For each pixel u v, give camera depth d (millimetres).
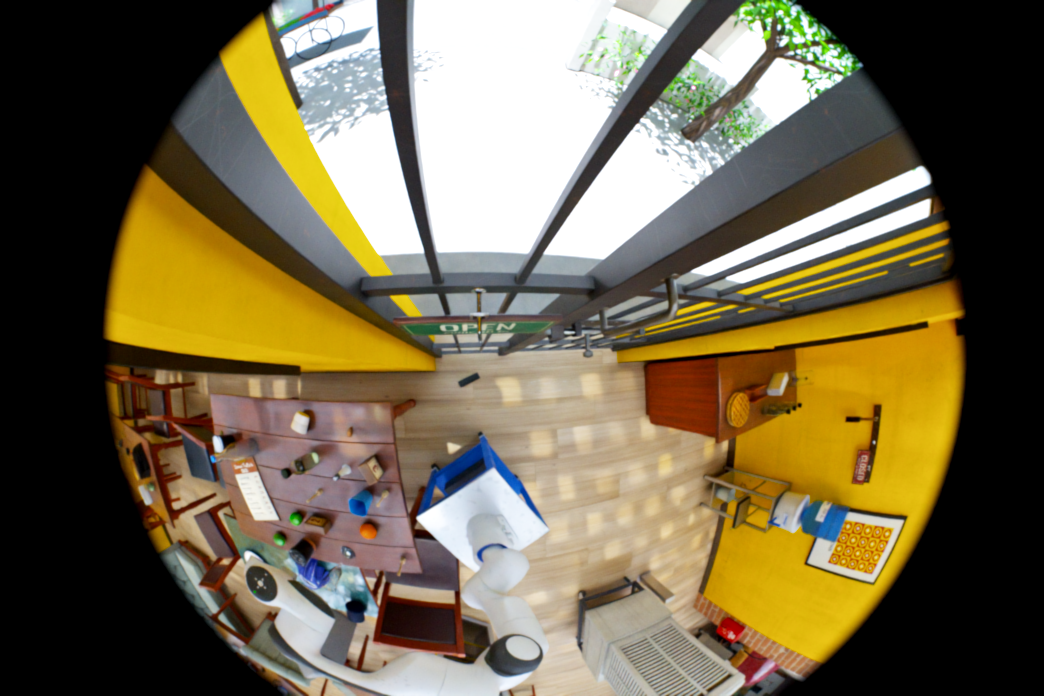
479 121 1838
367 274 343
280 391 1275
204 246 72
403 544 742
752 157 120
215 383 1071
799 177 89
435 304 1606
